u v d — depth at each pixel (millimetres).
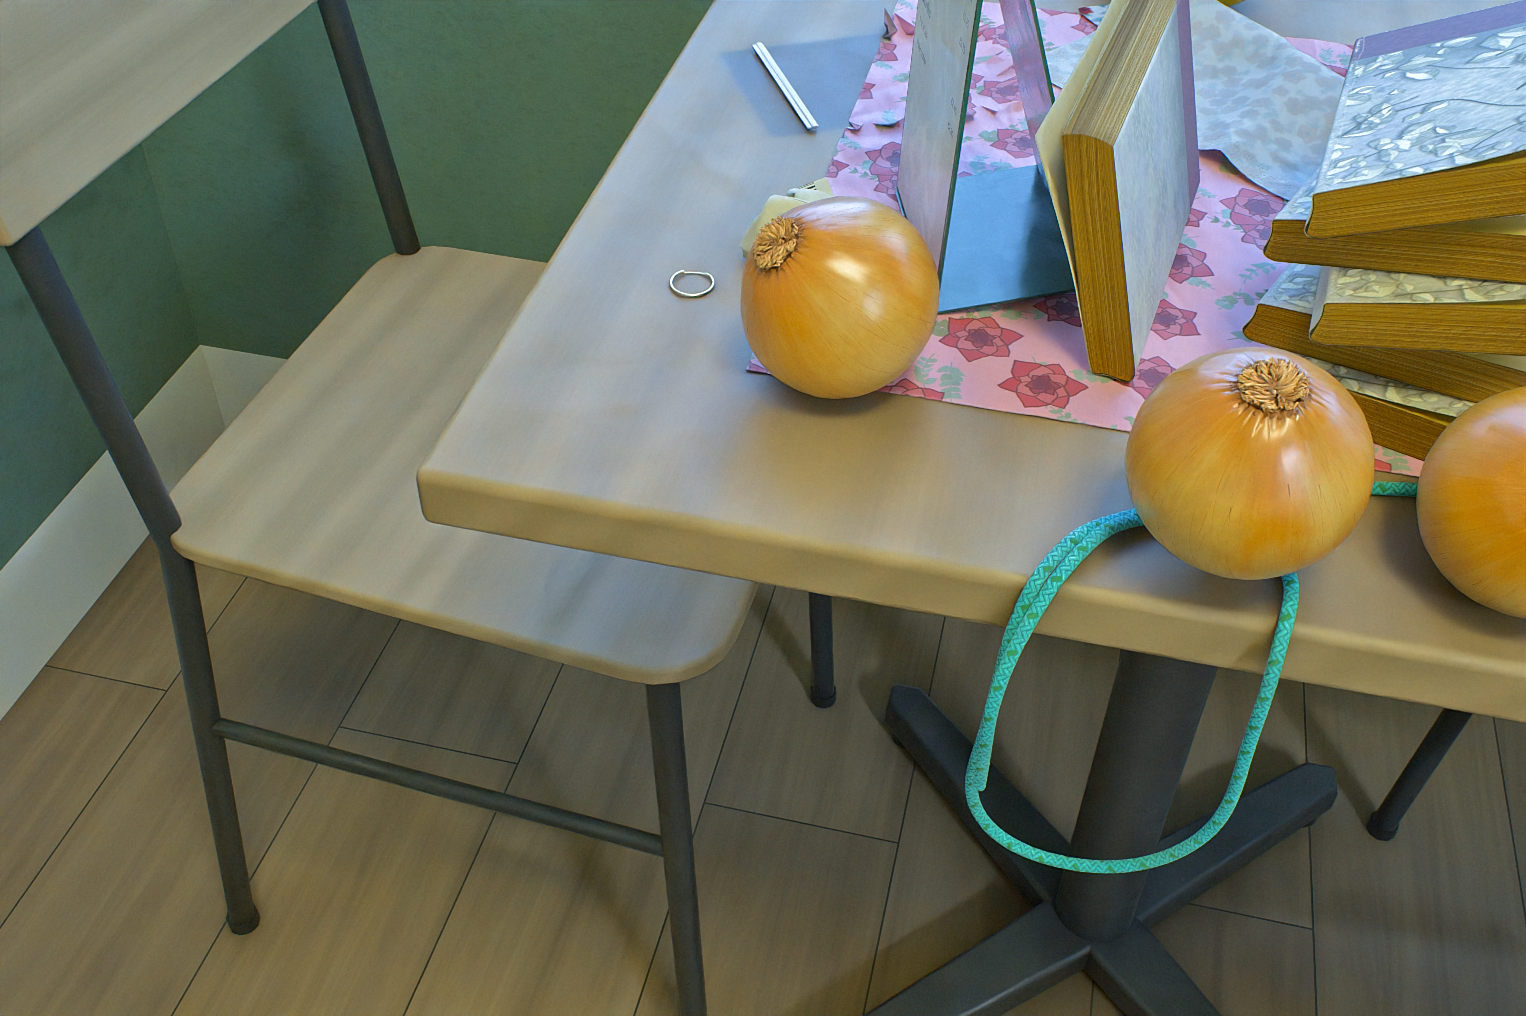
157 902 1272
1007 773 1391
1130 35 616
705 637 894
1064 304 657
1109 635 538
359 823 1335
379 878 1294
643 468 571
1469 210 523
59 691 1441
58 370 1418
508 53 1321
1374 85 608
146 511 936
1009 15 640
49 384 1408
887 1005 1165
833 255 551
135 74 874
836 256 550
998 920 1275
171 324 1589
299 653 1484
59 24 815
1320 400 469
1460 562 497
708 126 772
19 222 802
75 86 830
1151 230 624
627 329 638
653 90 1311
